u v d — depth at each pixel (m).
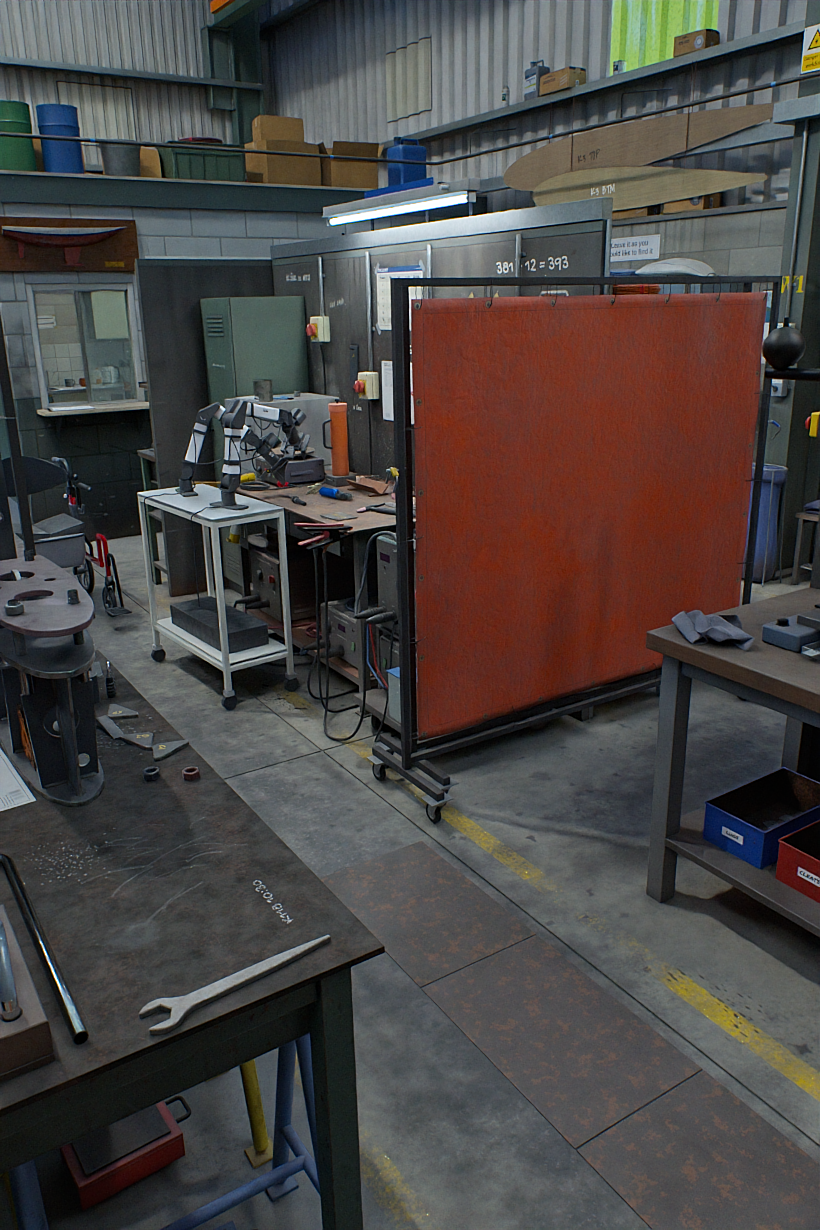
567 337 3.279
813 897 2.448
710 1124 2.058
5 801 1.767
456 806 3.388
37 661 1.675
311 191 7.607
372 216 4.450
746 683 2.340
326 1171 1.443
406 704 3.299
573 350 3.307
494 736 3.569
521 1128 2.062
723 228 6.278
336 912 1.424
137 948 1.353
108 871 1.541
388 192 4.554
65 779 1.814
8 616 1.666
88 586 5.982
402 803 3.417
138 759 1.923
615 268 7.142
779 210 5.910
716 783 3.508
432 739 3.512
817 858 2.624
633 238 6.937
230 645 4.291
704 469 3.836
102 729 2.064
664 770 2.697
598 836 3.178
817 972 2.517
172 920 1.414
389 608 3.795
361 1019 2.387
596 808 3.354
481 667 3.469
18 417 6.885
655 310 3.468
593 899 2.845
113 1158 1.916
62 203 6.657
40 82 10.133
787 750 3.051
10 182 6.452
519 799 3.426
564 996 2.447
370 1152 2.012
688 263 6.185
